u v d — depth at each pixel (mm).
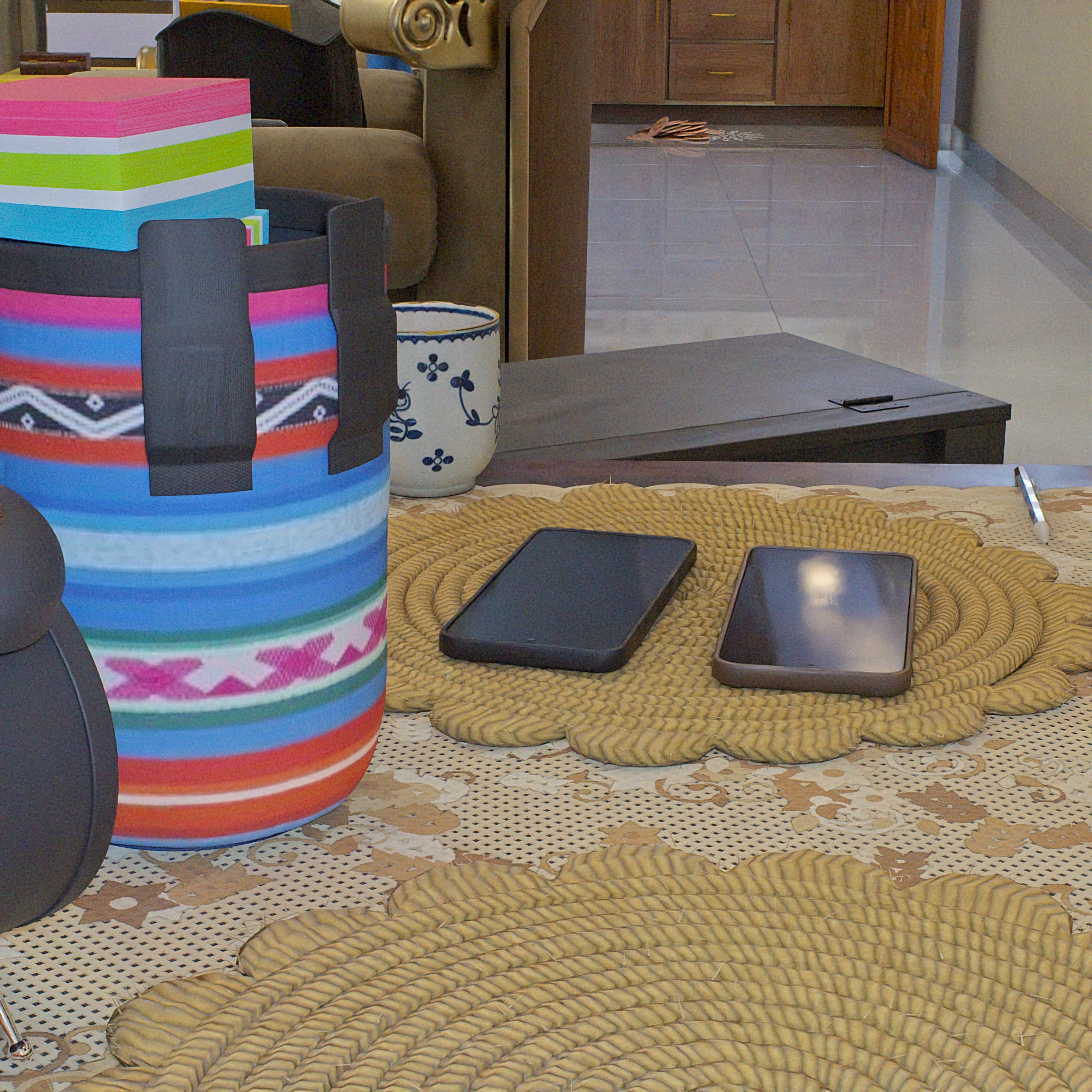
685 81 8933
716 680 889
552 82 3165
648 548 1018
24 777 598
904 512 1140
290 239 802
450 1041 622
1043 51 6746
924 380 2555
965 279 5913
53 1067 623
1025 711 874
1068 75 6399
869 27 8864
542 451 2249
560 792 804
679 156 8139
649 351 2688
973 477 1206
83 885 639
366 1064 608
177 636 714
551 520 1093
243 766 732
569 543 1025
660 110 9037
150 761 726
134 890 727
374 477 747
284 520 715
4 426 709
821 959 667
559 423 2356
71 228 681
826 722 848
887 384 2535
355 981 656
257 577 715
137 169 678
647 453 2245
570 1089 598
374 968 662
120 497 700
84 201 677
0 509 586
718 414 2398
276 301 694
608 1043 620
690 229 6631
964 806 795
